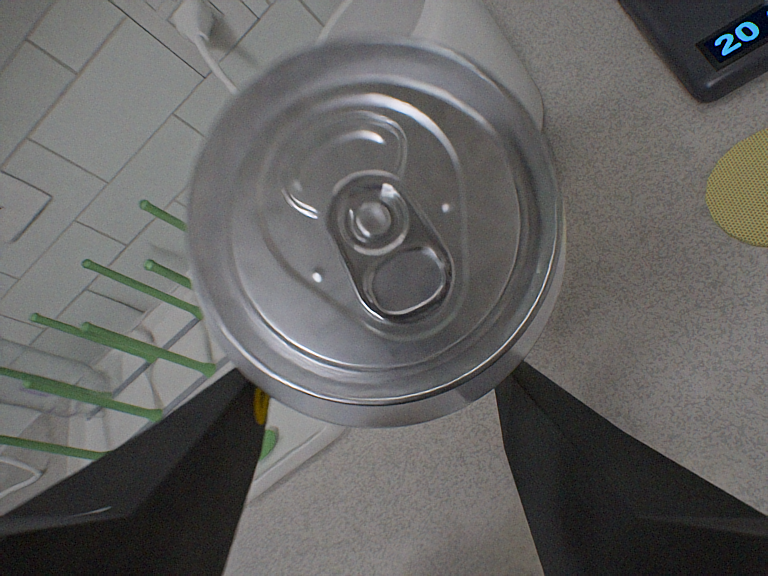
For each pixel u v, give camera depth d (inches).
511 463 4.47
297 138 3.43
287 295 3.32
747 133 12.89
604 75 15.90
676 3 14.41
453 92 3.47
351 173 3.40
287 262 3.36
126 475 3.09
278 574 15.95
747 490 10.37
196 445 3.41
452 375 3.16
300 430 17.32
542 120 15.96
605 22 16.63
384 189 3.34
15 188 19.87
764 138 12.50
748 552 2.05
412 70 3.45
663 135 14.10
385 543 14.31
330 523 15.56
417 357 3.27
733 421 10.90
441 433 14.57
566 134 15.89
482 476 13.46
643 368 12.24
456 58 3.28
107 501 2.88
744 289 11.67
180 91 19.50
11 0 16.20
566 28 17.46
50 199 20.78
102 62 18.08
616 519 2.94
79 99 18.65
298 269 3.36
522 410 4.15
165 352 19.44
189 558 3.43
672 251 12.85
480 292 3.30
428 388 3.13
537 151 3.25
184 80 19.28
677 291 12.44
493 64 13.84
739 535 2.09
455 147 3.39
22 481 27.13
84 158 20.10
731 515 2.77
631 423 11.96
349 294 3.34
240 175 3.40
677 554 2.46
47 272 22.95
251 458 4.38
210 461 3.63
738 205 12.27
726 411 11.03
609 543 3.03
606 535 3.06
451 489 13.81
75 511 2.81
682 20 14.10
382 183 3.33
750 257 11.84
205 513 3.61
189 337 23.03
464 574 12.83
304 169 3.41
